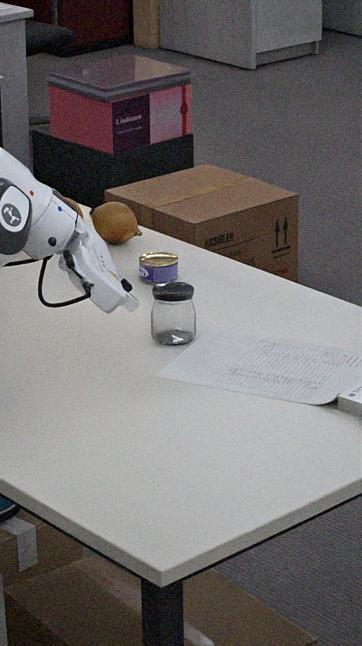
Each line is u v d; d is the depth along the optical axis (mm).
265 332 2639
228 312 2720
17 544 3051
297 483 2164
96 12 7674
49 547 3125
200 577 2787
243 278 2863
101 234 3012
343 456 2234
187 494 2141
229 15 7345
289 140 6301
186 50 7628
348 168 5960
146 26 7743
